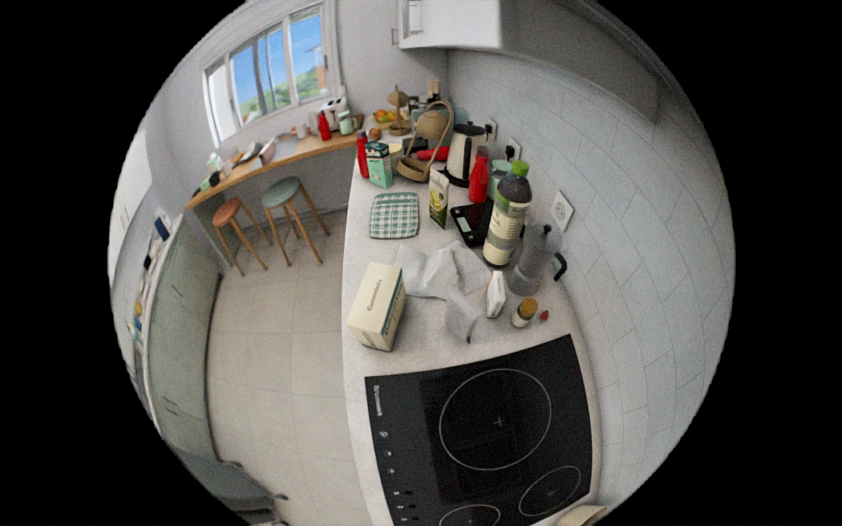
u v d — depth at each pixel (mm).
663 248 226
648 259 274
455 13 164
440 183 628
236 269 1819
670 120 96
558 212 581
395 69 1237
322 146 1162
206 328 1365
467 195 854
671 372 153
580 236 511
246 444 843
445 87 1403
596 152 370
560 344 506
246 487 379
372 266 515
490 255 627
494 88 753
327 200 2091
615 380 345
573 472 263
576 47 104
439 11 207
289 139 1345
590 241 471
